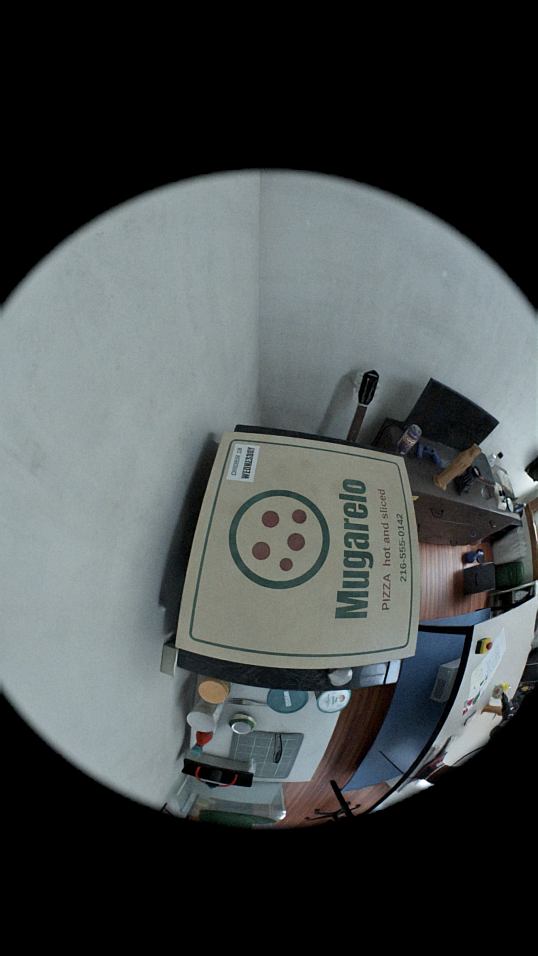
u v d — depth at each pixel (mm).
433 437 784
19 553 66
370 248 242
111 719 101
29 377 51
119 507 199
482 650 340
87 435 134
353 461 346
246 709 382
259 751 291
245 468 336
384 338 592
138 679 203
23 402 54
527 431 495
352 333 622
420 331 488
